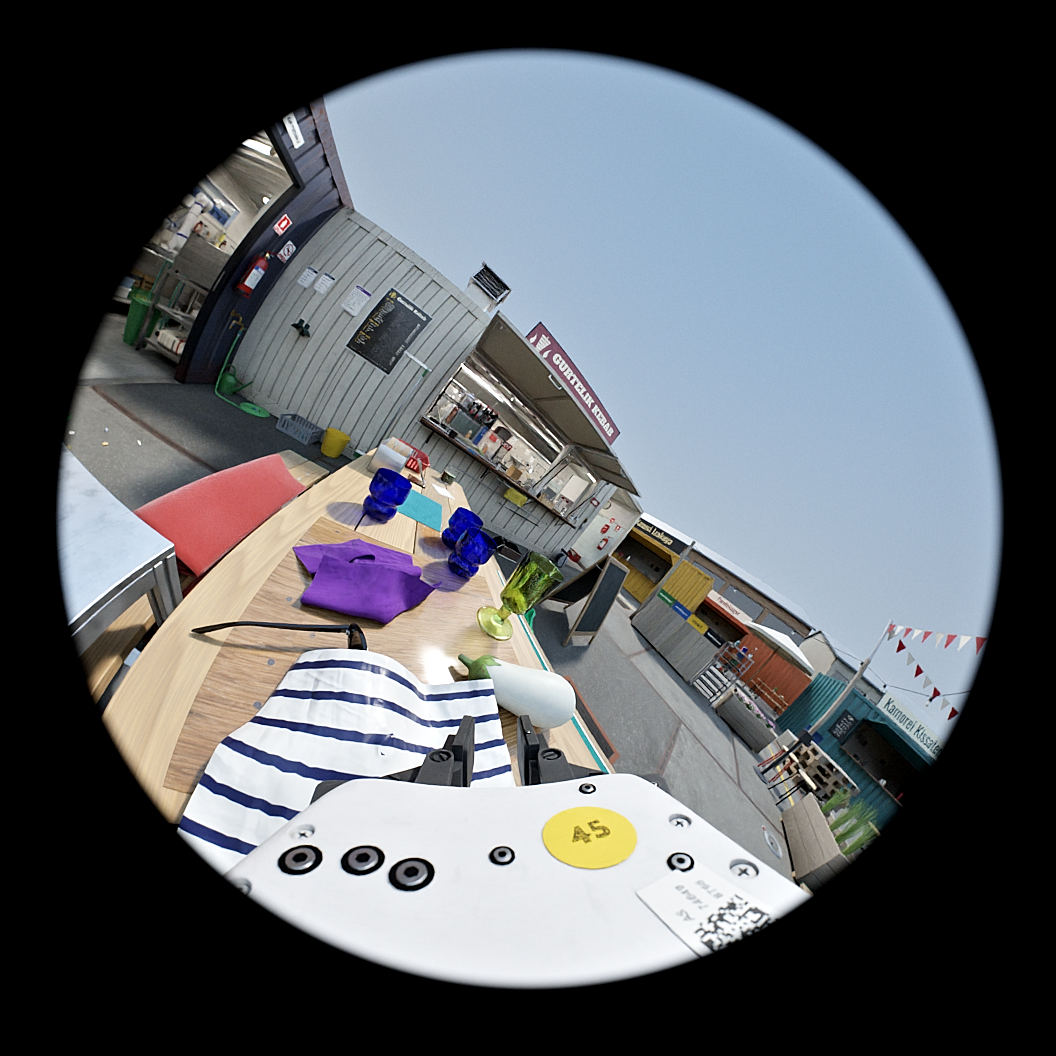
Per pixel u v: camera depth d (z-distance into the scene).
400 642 0.212
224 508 0.261
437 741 0.131
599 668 1.726
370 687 0.114
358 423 1.901
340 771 0.056
